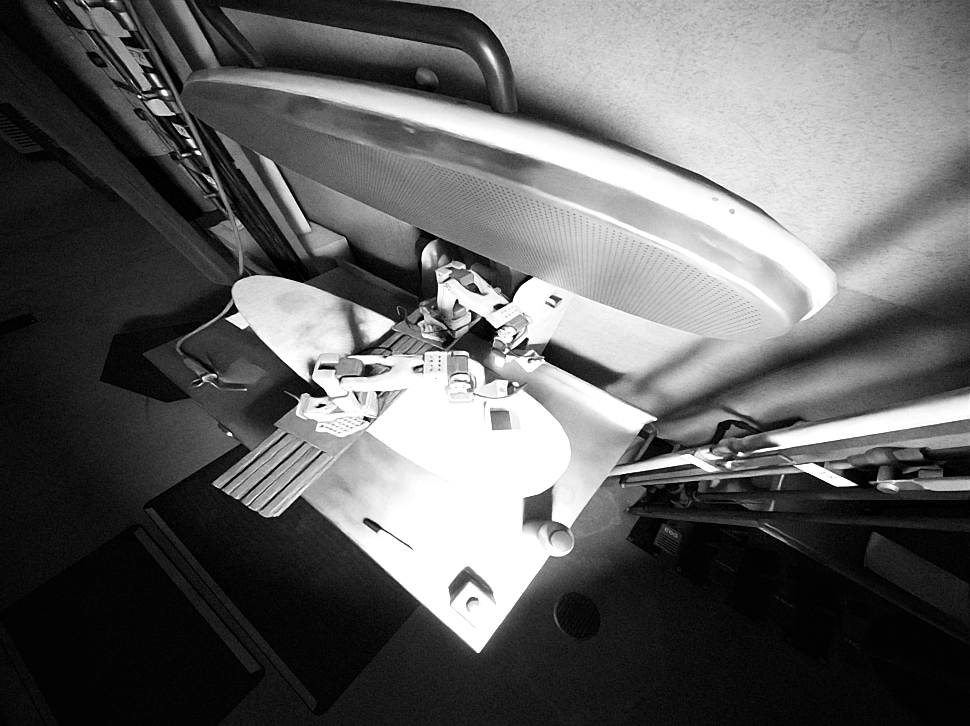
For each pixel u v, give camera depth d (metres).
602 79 0.608
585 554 1.297
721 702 1.049
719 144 0.586
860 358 0.738
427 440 0.613
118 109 1.331
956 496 0.372
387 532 0.689
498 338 0.527
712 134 0.581
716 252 0.226
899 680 1.085
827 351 0.768
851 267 0.617
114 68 0.756
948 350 0.632
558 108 0.688
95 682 1.009
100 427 1.544
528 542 0.689
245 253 1.595
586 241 0.290
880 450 0.393
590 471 0.792
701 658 1.115
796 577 1.194
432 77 0.397
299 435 0.564
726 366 0.976
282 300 0.839
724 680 1.082
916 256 0.555
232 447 1.510
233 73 0.404
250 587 1.176
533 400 0.680
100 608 1.121
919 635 1.161
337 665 1.057
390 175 0.380
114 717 0.966
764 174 0.583
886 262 0.583
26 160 3.302
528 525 0.659
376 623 1.128
